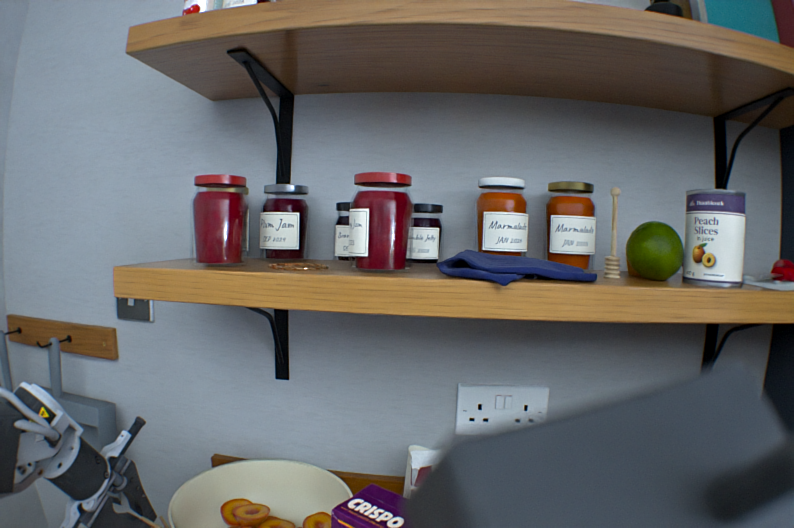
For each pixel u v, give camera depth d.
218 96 0.663
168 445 0.756
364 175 0.469
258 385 0.723
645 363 0.650
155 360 0.743
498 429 0.056
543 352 0.667
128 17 0.696
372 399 0.703
